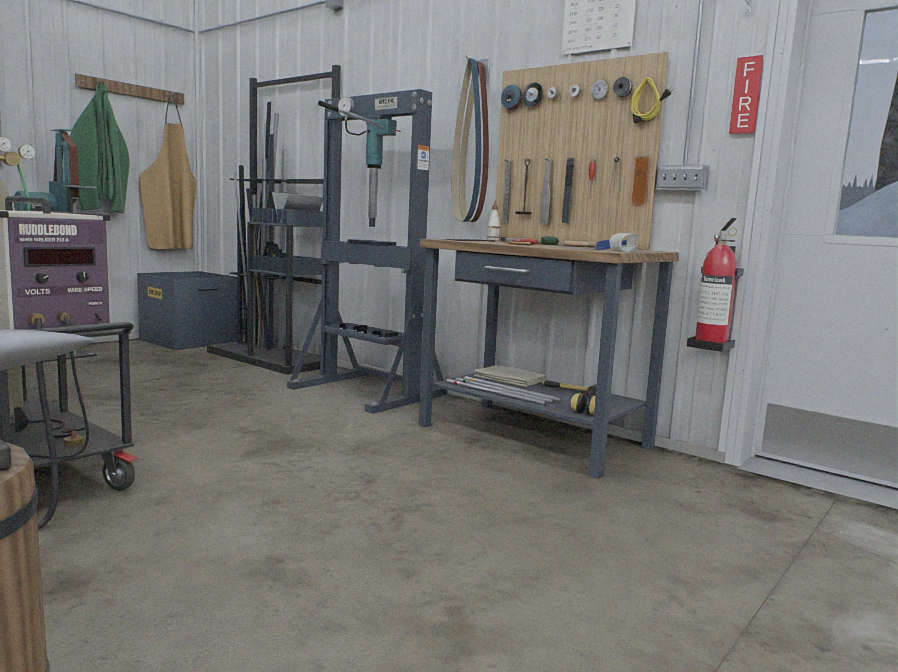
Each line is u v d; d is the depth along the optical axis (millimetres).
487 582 1905
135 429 3064
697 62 2885
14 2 4265
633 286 3194
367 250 3727
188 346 4882
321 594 1805
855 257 2766
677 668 1570
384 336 3739
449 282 3880
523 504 2448
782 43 2687
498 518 2322
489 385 3221
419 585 1873
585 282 2781
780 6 2679
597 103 3166
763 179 2780
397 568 1958
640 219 3090
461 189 3686
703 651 1638
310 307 4697
